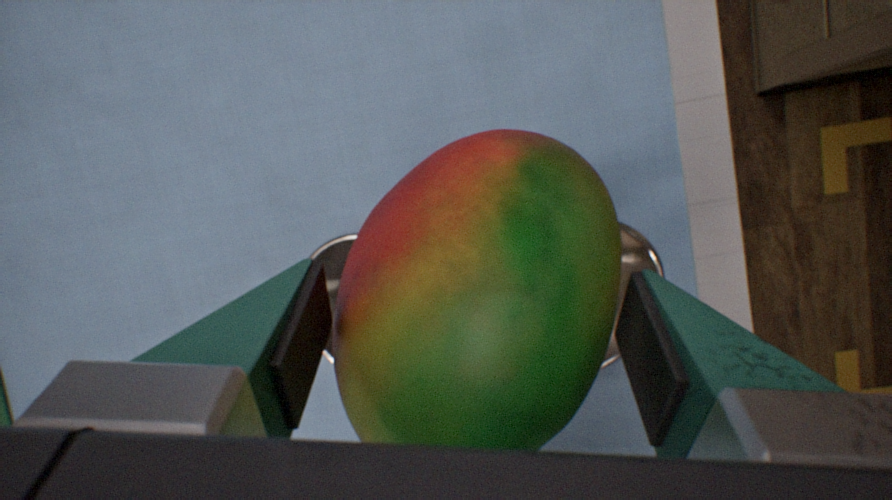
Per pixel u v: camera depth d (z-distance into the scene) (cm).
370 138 29.5
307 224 30.3
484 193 9.4
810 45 88.6
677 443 7.8
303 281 9.2
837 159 107.5
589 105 28.6
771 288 111.5
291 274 9.3
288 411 8.3
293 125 29.6
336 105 29.3
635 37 28.1
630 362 9.4
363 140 29.5
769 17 99.0
